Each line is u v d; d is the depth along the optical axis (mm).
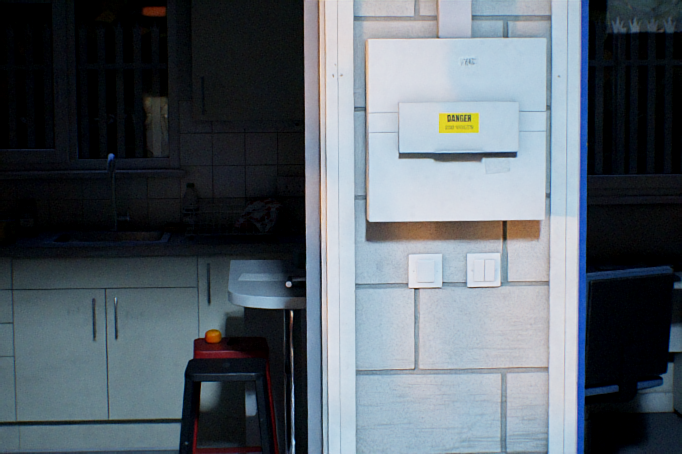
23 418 6762
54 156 7276
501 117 3871
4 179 7221
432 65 3876
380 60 3868
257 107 6942
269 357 6119
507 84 3892
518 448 4101
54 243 6738
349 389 4045
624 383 5950
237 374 5301
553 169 4012
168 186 7268
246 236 6971
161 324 6751
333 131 3969
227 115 6938
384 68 3871
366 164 3974
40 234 7099
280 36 6913
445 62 3878
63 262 6698
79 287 6713
